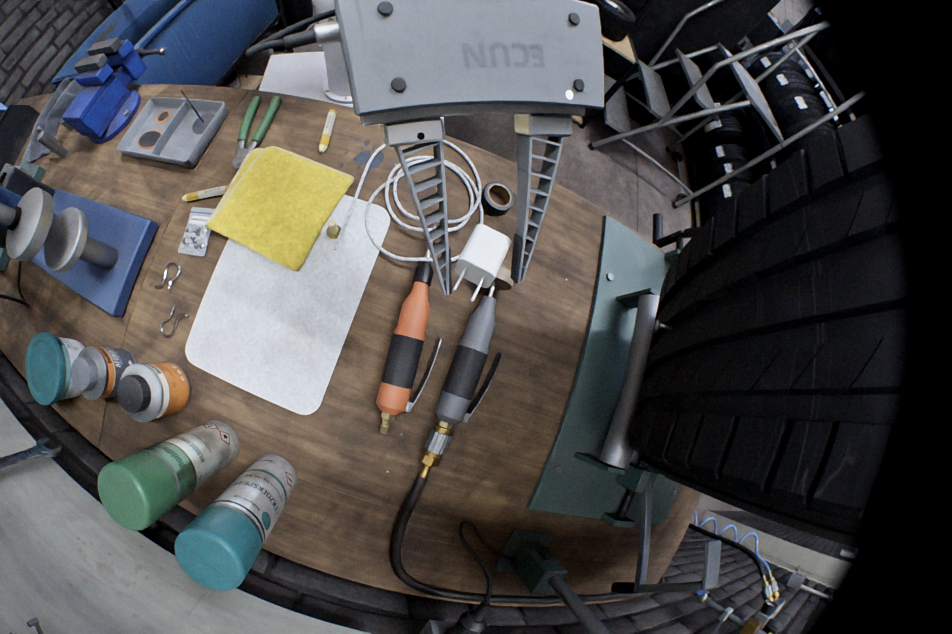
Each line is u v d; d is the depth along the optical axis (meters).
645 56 0.958
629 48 0.826
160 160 0.418
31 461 0.238
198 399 0.385
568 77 0.096
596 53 0.086
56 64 0.594
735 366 0.084
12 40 0.334
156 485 0.199
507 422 0.377
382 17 0.085
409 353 0.352
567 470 0.356
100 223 0.389
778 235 0.059
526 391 0.381
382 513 0.364
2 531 0.121
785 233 0.054
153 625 0.152
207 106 0.427
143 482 0.188
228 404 0.384
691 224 1.353
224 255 0.404
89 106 0.357
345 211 0.409
